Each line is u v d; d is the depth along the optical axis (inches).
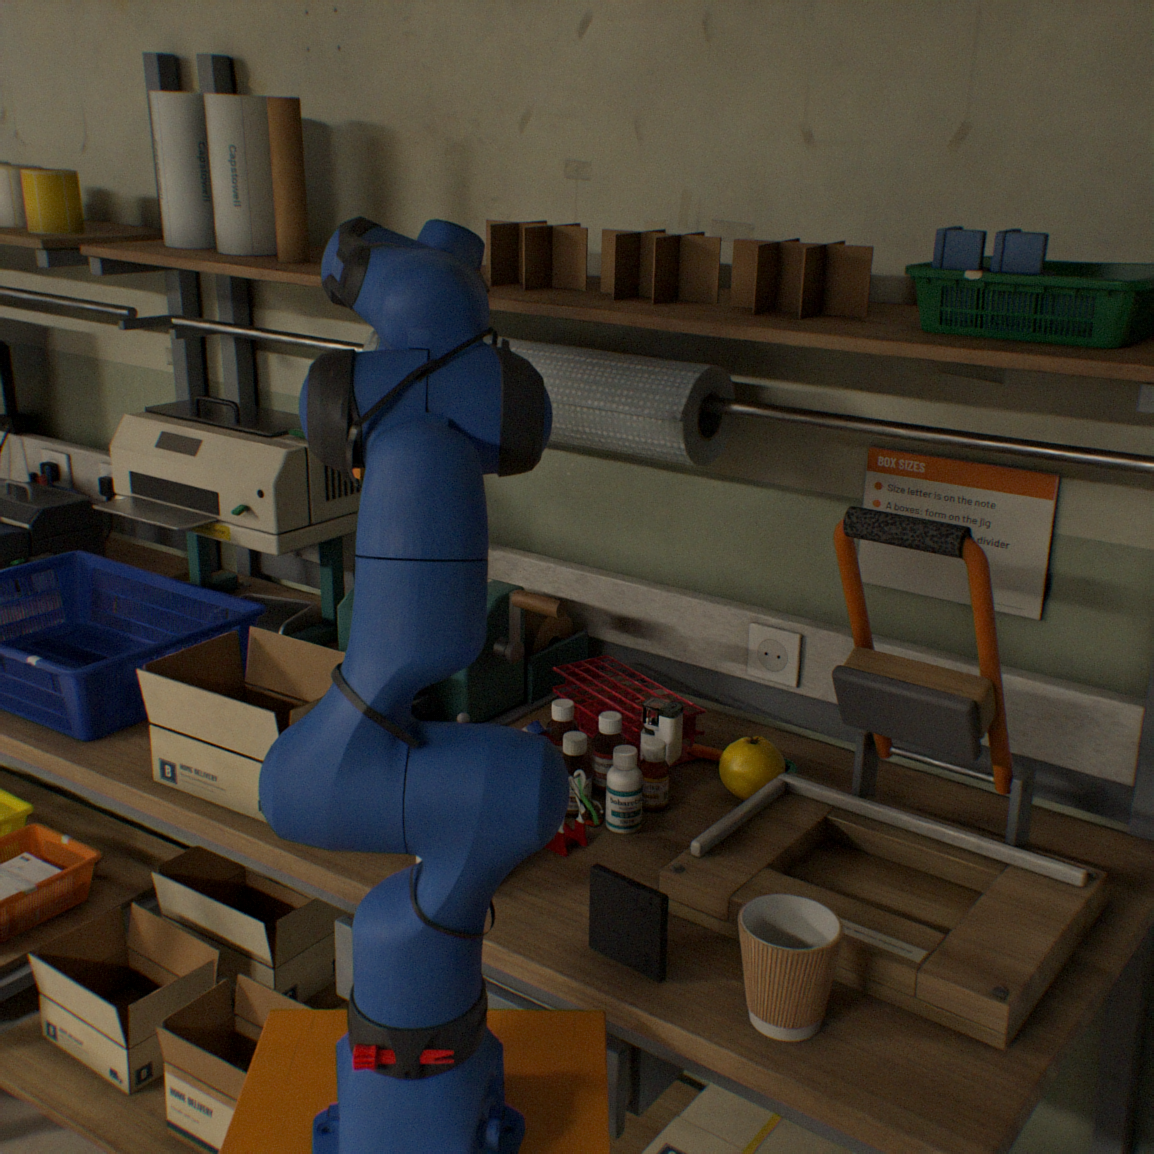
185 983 93.69
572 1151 49.23
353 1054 45.86
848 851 67.79
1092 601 72.20
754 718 86.14
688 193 79.92
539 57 83.59
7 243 97.12
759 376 80.07
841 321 67.14
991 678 61.18
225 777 71.84
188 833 74.86
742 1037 55.41
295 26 94.15
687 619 84.92
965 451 74.07
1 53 112.46
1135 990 74.02
